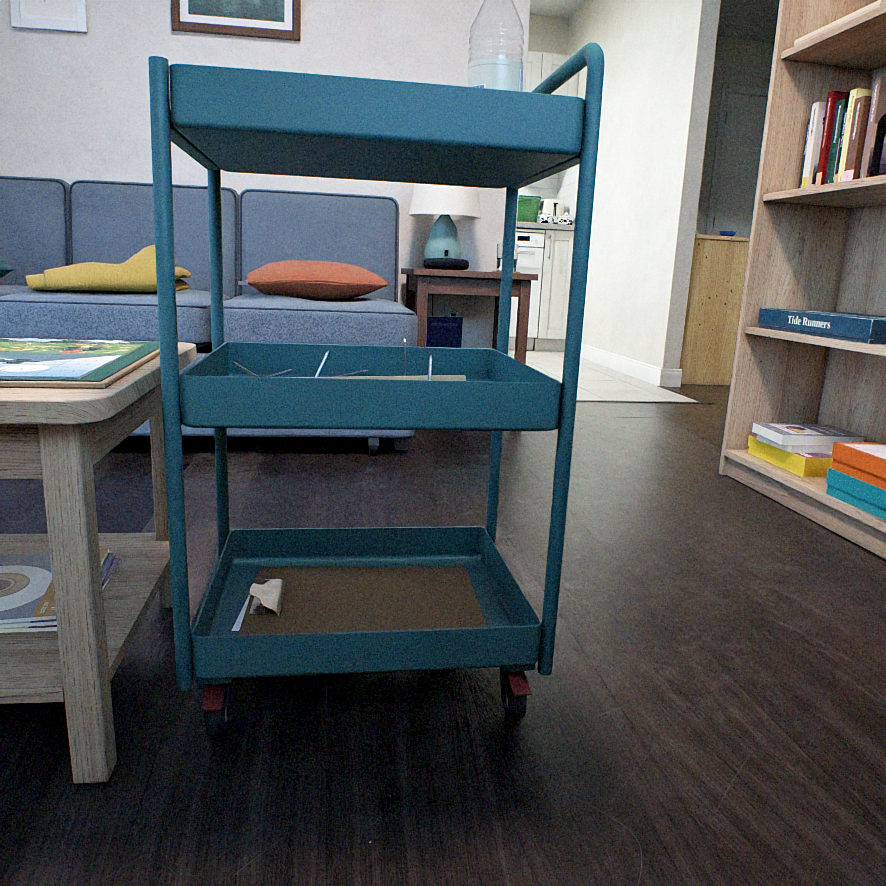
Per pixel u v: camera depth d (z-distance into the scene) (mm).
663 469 2116
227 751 807
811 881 659
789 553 1489
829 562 1448
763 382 2033
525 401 773
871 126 1633
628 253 4223
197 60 2582
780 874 666
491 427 774
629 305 4207
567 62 770
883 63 1798
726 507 1781
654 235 3882
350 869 654
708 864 676
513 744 843
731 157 5713
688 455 2304
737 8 4898
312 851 672
